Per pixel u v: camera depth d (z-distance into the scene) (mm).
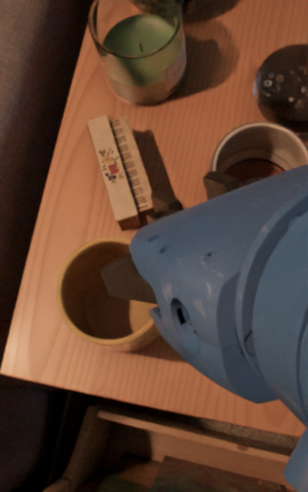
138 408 1166
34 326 568
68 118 613
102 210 588
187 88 609
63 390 1016
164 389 544
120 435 1107
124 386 548
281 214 182
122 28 588
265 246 182
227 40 617
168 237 240
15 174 604
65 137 609
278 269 166
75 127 610
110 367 553
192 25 625
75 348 560
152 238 250
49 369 558
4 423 751
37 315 570
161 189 587
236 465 1077
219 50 616
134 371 550
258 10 622
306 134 587
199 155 592
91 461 969
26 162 629
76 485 885
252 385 196
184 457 1088
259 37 615
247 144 546
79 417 1061
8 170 584
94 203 590
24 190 638
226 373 193
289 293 157
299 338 149
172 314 223
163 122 603
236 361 193
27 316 571
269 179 274
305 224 167
